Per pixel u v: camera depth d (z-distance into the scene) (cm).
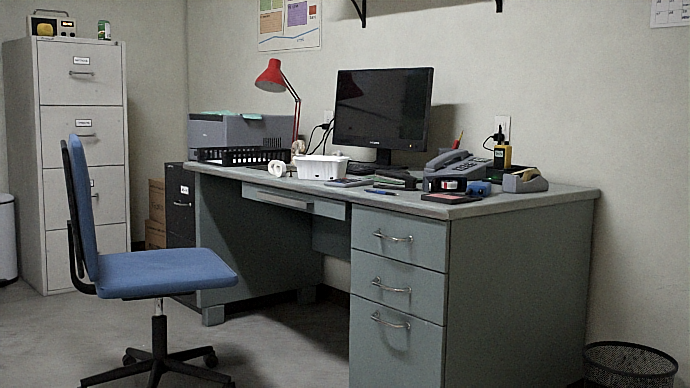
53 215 336.8
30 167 339.4
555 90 227.8
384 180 225.9
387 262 189.9
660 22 198.3
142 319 305.2
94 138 345.6
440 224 172.9
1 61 369.5
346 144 280.9
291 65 347.9
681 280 199.2
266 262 313.2
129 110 419.3
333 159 221.8
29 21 361.3
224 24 398.7
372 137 269.8
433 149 273.8
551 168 231.2
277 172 235.5
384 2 290.1
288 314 315.8
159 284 203.1
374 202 190.5
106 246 356.2
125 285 200.3
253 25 373.8
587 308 224.2
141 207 431.7
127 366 224.9
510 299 192.9
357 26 305.1
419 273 180.2
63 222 340.3
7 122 370.3
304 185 216.8
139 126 424.7
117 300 333.3
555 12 225.6
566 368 217.6
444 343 176.2
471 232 177.8
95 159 347.2
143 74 422.5
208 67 418.0
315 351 269.5
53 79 329.4
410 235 181.8
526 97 237.0
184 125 444.6
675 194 198.8
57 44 328.7
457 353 179.8
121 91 351.9
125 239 362.6
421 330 181.2
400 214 184.3
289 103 351.8
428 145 275.8
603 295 219.3
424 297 179.4
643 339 209.7
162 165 437.8
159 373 220.6
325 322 305.2
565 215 206.7
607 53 212.2
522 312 197.6
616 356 205.6
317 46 329.0
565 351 216.0
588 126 219.2
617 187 212.8
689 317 198.2
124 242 362.4
